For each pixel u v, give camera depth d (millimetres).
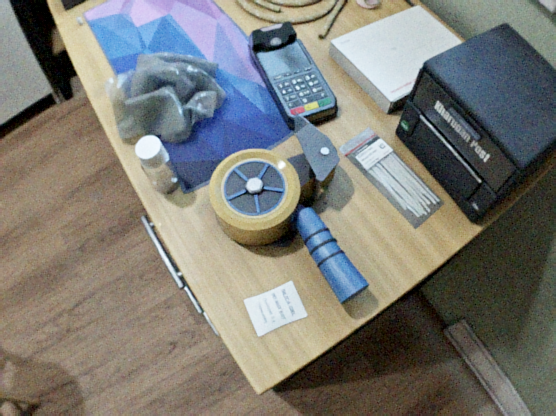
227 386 1265
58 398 1211
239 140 583
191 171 561
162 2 718
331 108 584
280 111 594
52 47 1586
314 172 497
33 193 1548
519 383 1084
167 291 1396
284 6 713
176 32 680
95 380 1251
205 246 516
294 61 612
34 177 1580
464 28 699
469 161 483
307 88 594
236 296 490
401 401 1245
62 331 1317
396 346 1326
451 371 1284
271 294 488
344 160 573
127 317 1351
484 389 1251
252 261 509
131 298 1381
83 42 676
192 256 510
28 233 1472
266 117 601
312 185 516
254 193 486
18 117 1703
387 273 505
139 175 558
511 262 909
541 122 433
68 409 1197
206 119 598
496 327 1085
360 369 1293
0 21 1208
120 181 1576
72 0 708
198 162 567
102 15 707
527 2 540
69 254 1442
